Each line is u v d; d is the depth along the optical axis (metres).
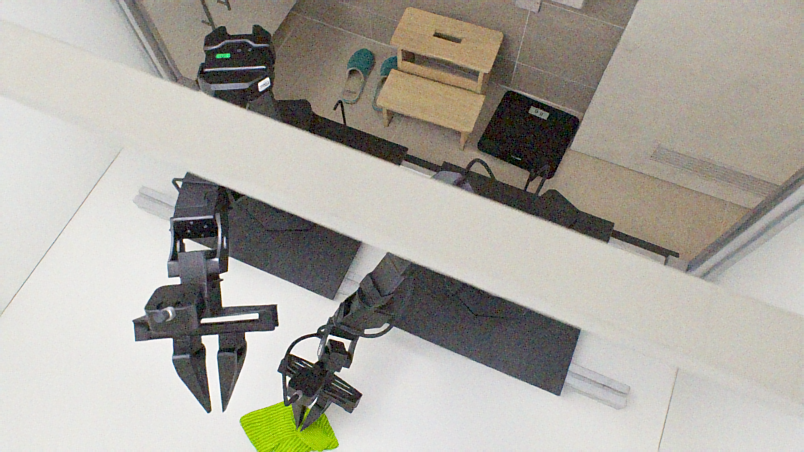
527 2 1.900
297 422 1.039
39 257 1.248
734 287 1.029
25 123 1.091
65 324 1.196
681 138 1.905
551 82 2.183
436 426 1.105
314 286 1.173
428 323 1.139
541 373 1.097
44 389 1.143
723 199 2.085
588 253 0.253
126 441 1.102
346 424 1.109
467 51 2.007
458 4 2.051
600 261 0.252
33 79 0.296
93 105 0.289
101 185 1.327
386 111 2.147
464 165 2.170
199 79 0.822
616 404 1.085
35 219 1.199
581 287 0.247
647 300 0.245
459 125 2.063
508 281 0.249
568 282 0.248
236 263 1.245
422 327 1.136
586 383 1.094
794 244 0.875
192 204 0.642
